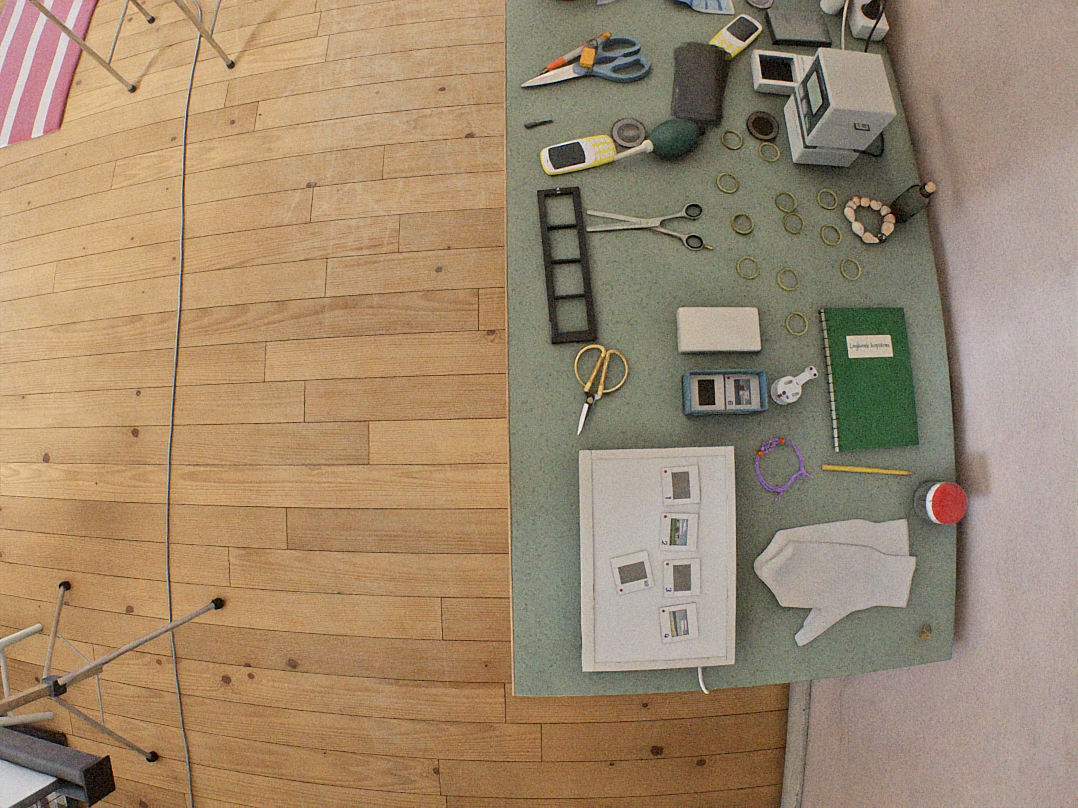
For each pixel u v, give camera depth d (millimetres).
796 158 815
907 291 806
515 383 823
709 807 1440
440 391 1580
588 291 821
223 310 1636
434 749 1494
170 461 1604
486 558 1535
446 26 1686
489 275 1602
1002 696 657
